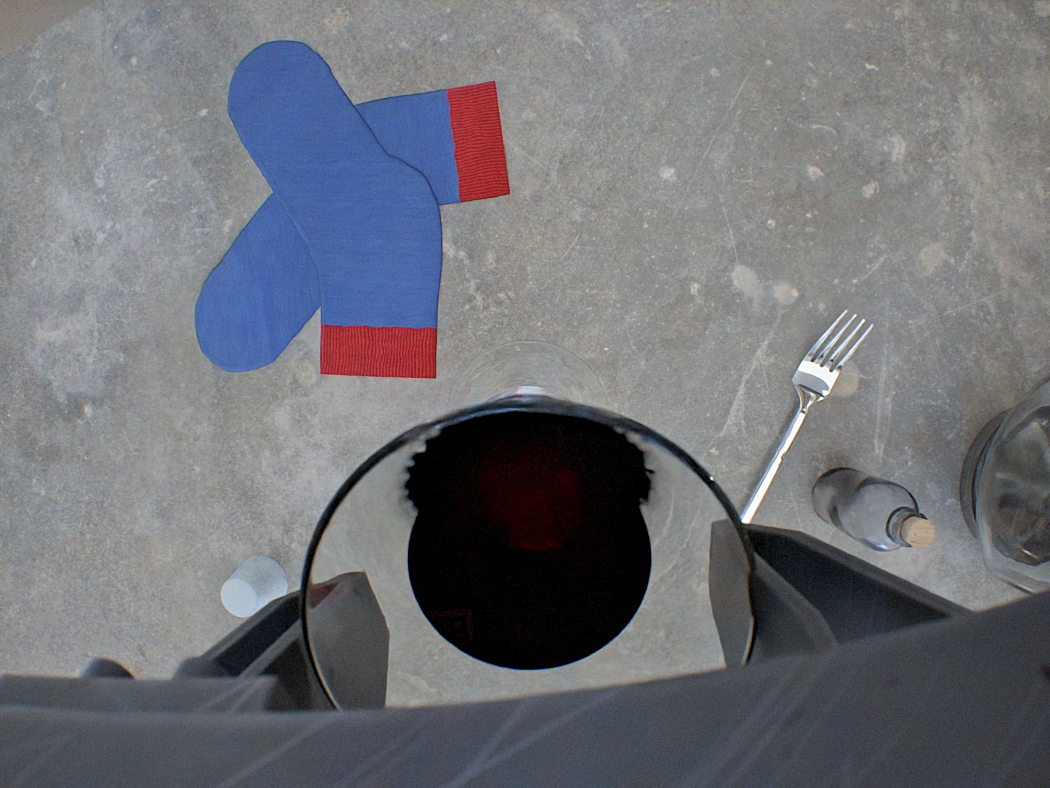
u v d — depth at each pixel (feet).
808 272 1.218
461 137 1.246
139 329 1.304
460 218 1.257
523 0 1.241
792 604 0.185
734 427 1.232
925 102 1.194
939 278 1.201
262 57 1.268
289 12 1.271
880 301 1.210
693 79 1.224
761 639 0.219
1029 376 1.191
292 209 1.262
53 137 1.312
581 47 1.236
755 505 1.208
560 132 1.242
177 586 1.310
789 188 1.217
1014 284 1.190
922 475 1.210
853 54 1.202
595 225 1.241
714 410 1.234
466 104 1.244
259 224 1.274
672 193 1.231
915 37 1.192
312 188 1.259
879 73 1.199
